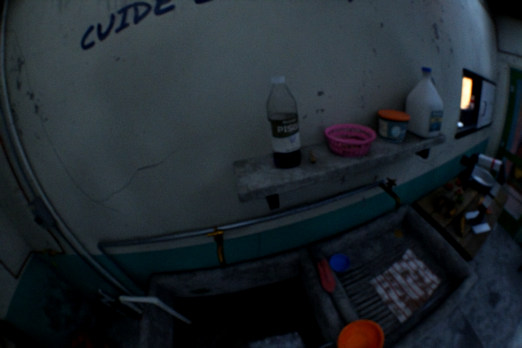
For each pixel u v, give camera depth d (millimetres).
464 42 494
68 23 239
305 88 539
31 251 546
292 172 493
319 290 657
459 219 683
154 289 731
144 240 651
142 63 405
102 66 367
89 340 541
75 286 846
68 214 554
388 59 526
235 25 413
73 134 427
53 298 577
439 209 832
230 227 687
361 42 485
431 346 493
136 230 667
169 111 492
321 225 861
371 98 594
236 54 456
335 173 482
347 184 767
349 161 495
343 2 407
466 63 571
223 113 530
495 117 930
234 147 588
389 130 538
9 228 393
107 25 308
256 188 456
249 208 717
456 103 703
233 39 433
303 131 608
